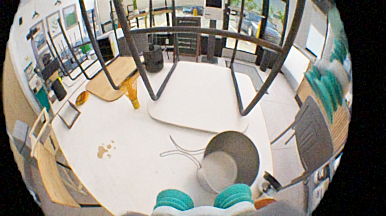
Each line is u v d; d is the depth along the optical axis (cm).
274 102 124.2
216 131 28.6
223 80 46.5
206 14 165.9
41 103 89.4
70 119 29.7
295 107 105.5
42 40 78.2
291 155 56.6
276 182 9.5
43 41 82.9
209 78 48.0
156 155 25.3
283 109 110.1
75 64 157.0
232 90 41.2
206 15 172.9
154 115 34.1
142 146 27.2
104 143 26.5
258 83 161.6
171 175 21.2
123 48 132.9
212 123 30.7
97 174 18.3
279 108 113.5
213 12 165.0
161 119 32.9
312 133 19.1
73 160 18.6
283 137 78.8
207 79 47.5
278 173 51.0
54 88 34.1
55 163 18.5
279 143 75.6
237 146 20.0
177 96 40.3
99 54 28.8
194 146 26.9
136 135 29.8
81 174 16.3
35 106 60.0
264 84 19.2
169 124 32.8
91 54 168.4
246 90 42.4
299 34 108.3
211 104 36.5
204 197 16.4
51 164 14.5
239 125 28.9
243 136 17.8
